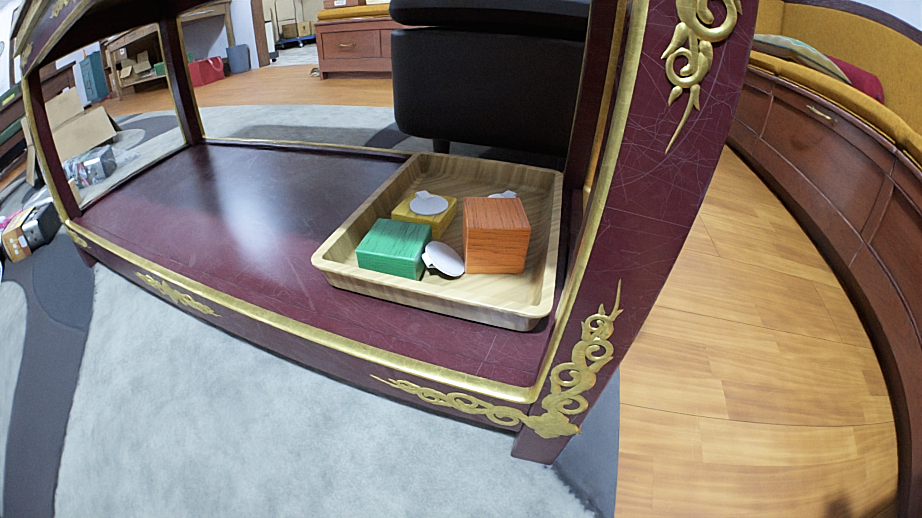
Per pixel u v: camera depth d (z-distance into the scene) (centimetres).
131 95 298.4
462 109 66.0
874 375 32.8
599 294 17.2
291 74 233.3
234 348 41.6
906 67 34.8
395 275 35.2
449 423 35.4
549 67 56.2
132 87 300.2
